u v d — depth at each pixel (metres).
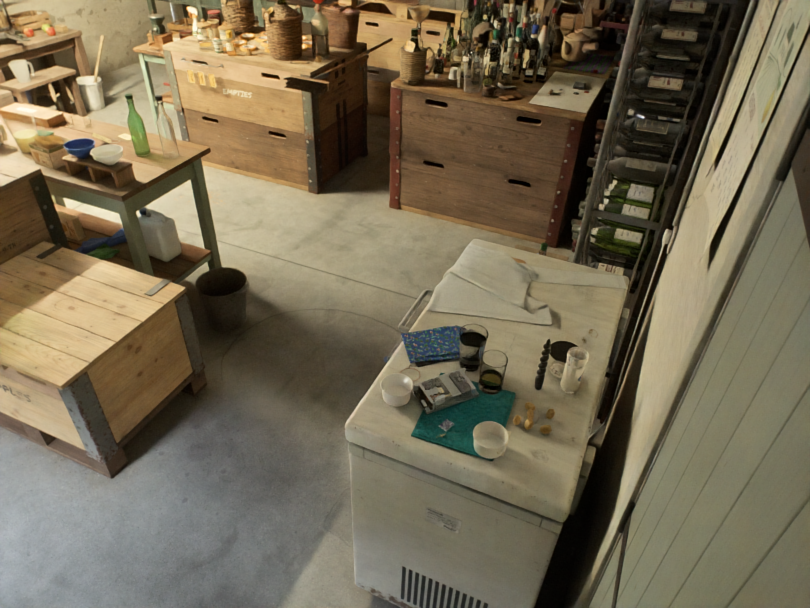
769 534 0.431
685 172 1.923
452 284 2.037
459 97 3.579
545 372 1.717
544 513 1.409
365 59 4.351
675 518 0.747
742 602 0.443
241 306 3.077
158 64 6.633
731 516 0.529
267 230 3.940
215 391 2.795
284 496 2.364
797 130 0.673
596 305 1.975
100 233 3.434
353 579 2.109
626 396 2.062
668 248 2.017
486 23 4.251
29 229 2.672
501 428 1.490
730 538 0.514
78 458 2.448
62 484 2.374
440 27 4.942
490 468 1.447
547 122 3.448
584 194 4.494
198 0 6.001
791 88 0.831
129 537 2.207
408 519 1.676
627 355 2.385
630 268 2.553
